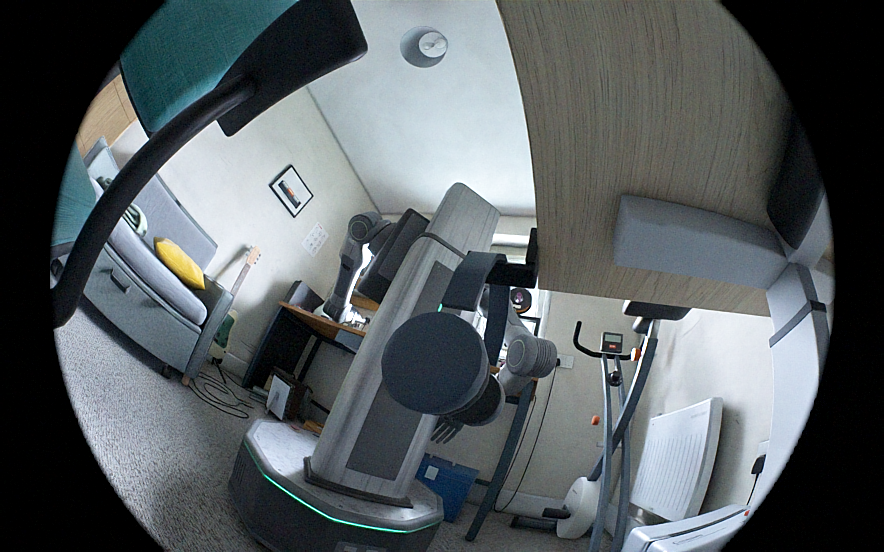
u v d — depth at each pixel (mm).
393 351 164
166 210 781
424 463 918
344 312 1043
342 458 388
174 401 457
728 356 377
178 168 891
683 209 138
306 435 619
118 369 232
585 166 168
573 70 109
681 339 757
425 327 168
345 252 872
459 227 747
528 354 537
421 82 1510
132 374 303
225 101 105
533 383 913
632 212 155
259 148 1491
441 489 828
